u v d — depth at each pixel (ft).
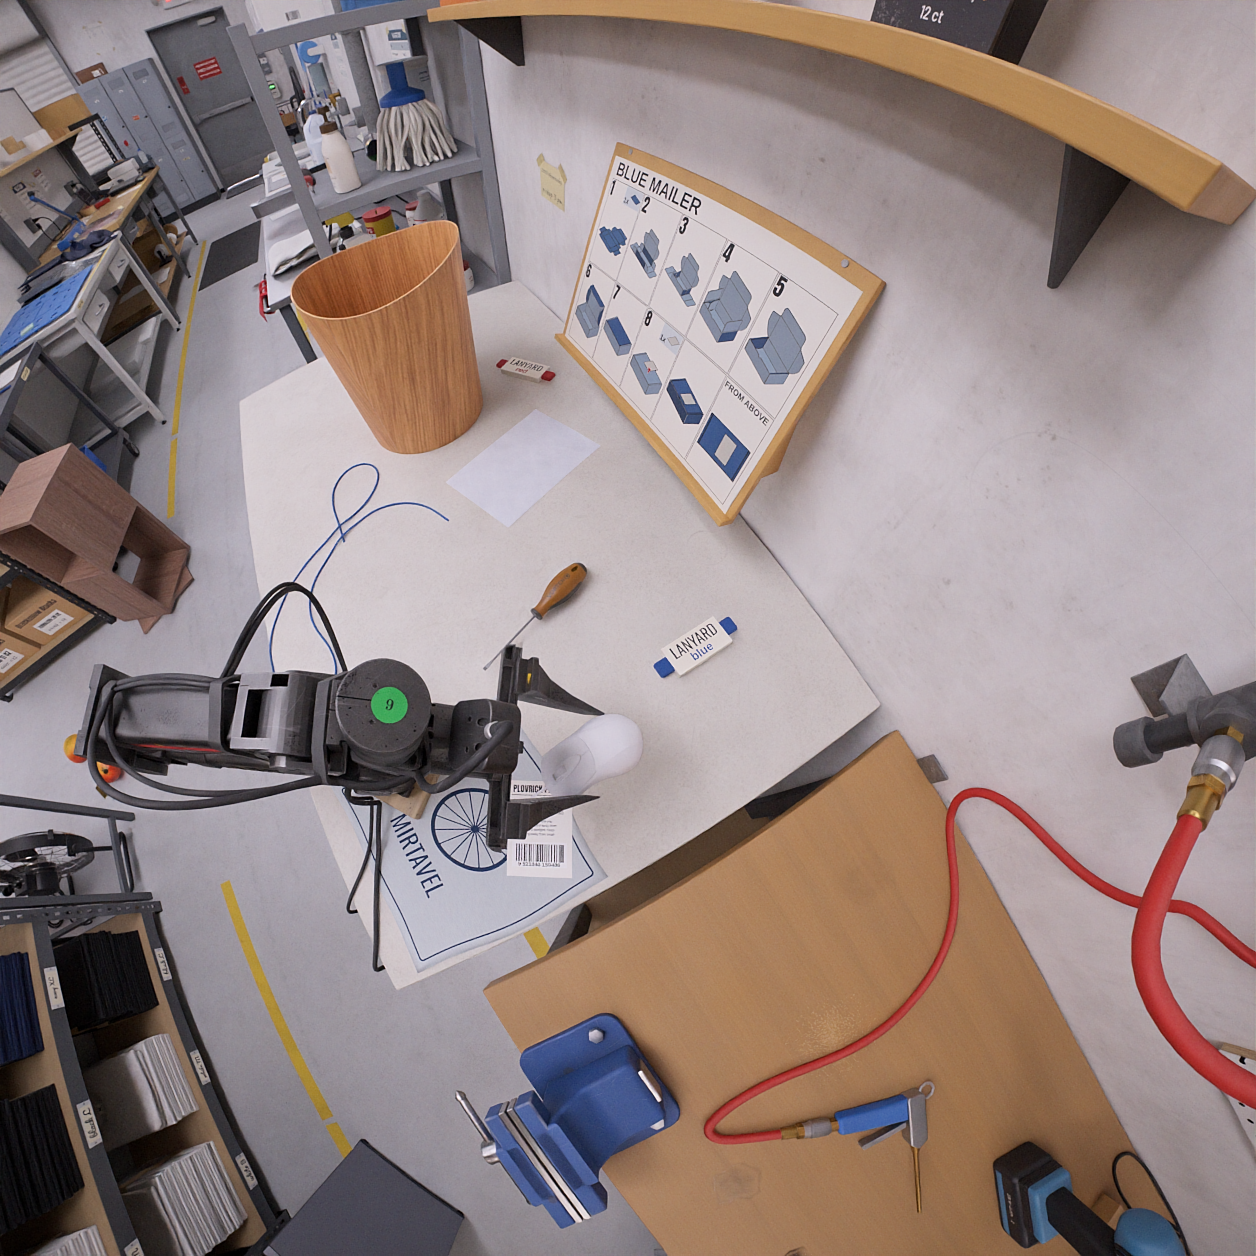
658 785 1.876
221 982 3.611
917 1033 1.455
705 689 2.030
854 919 1.664
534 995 1.546
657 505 2.381
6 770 4.196
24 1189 1.252
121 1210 1.598
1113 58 0.347
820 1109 1.348
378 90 3.687
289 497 2.397
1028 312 0.755
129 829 4.139
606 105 1.405
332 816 1.771
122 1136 2.234
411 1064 3.512
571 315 2.185
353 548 2.263
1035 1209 0.917
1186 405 0.555
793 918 1.674
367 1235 2.151
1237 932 0.694
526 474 2.442
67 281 4.804
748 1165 1.259
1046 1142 1.178
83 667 4.910
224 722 0.975
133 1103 2.398
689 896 1.711
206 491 6.124
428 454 2.502
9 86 6.182
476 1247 2.714
